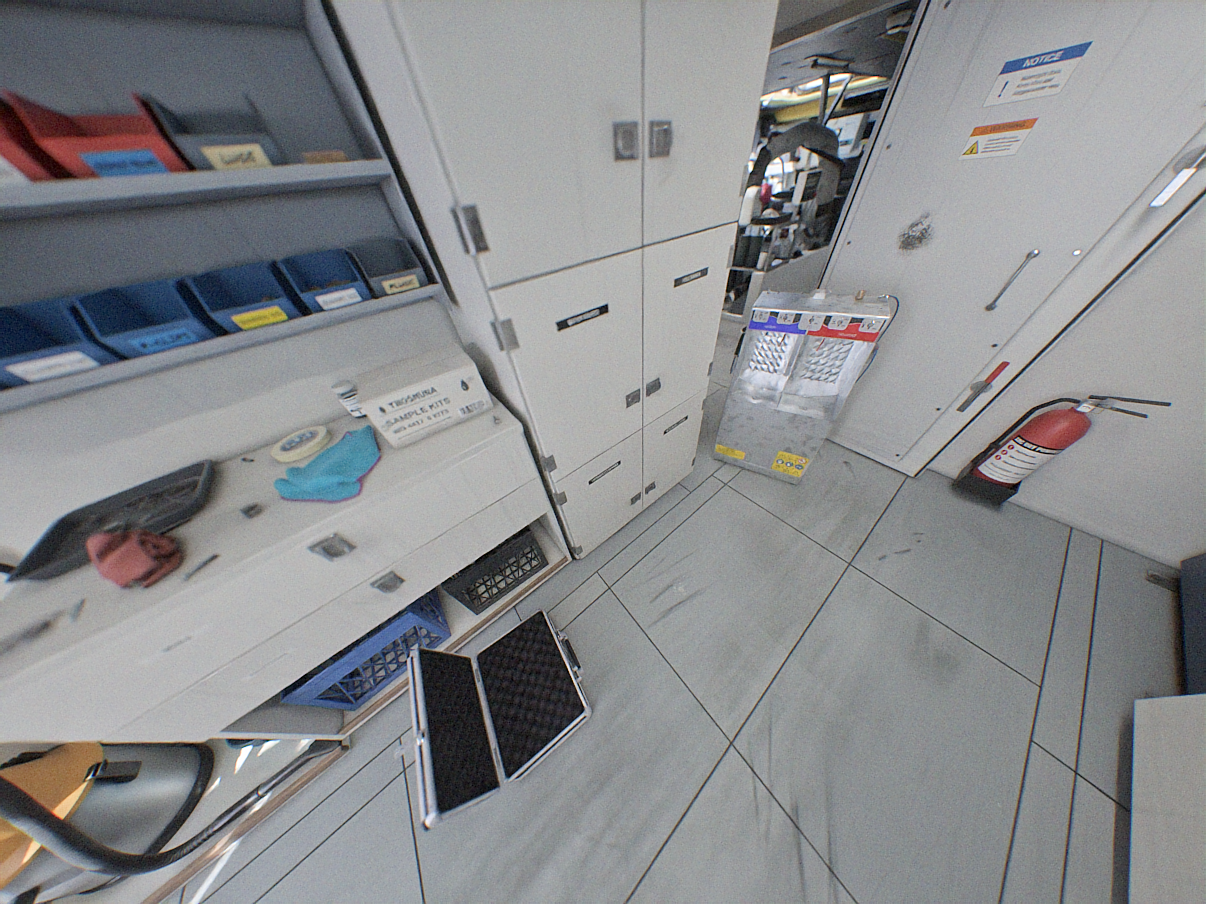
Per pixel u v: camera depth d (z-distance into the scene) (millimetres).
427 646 1040
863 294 1098
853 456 1592
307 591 575
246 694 603
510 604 1110
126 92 438
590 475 961
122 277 509
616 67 452
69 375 424
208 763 916
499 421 703
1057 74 760
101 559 441
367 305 586
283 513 556
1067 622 971
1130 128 722
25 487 556
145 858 734
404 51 332
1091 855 661
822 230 3172
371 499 564
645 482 1245
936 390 1222
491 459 695
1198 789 591
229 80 482
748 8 531
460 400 697
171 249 525
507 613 1180
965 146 912
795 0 1107
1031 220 881
